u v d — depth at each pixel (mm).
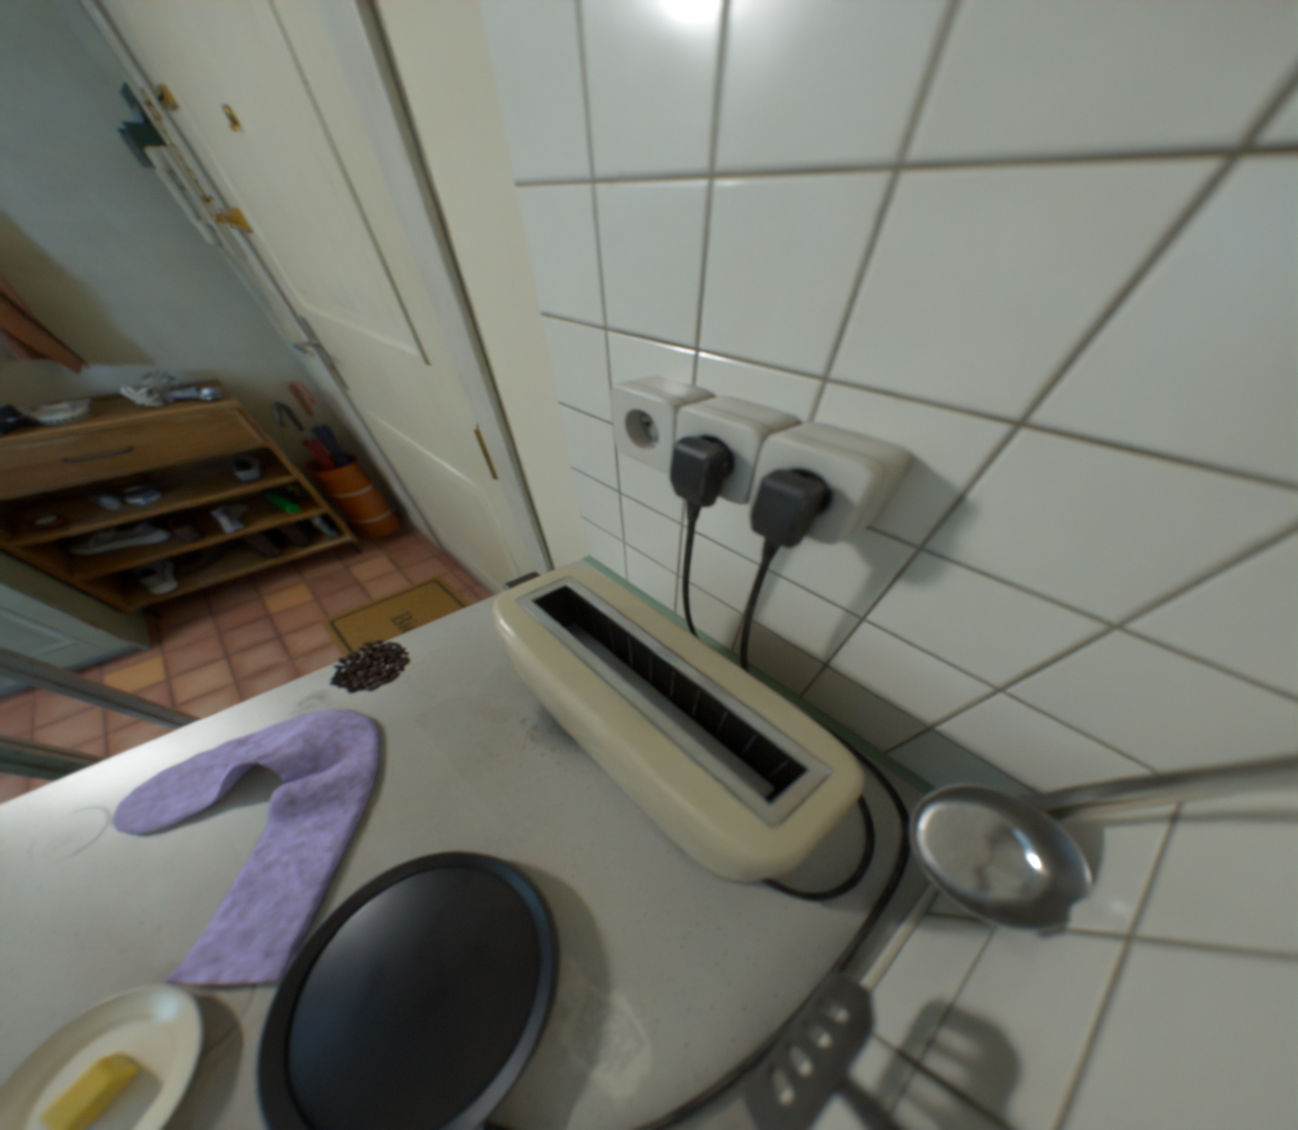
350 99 417
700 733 350
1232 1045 137
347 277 707
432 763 431
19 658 825
